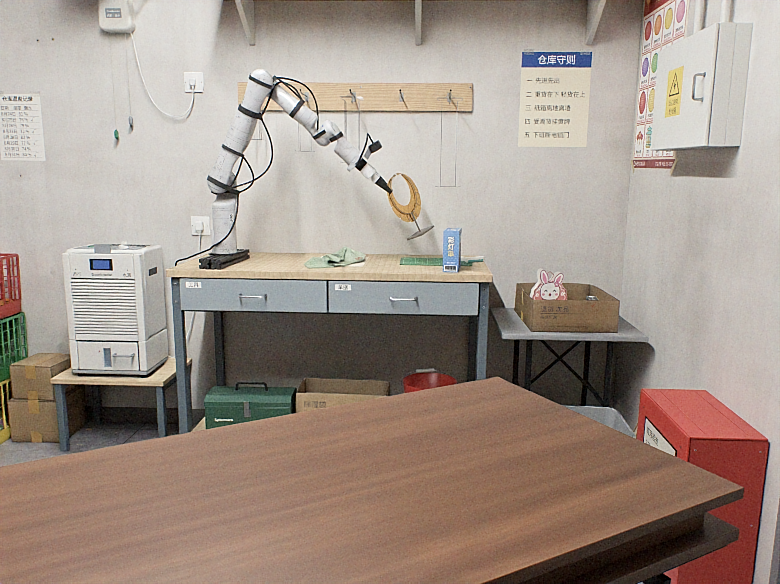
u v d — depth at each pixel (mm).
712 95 1869
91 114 2960
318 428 1190
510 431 1184
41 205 3049
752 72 1822
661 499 943
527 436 1162
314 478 998
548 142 2882
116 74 2922
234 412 2709
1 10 2895
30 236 3079
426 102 2863
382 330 3079
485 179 2927
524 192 2929
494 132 2887
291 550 810
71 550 806
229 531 851
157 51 2894
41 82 2944
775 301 1683
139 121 2955
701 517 993
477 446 1119
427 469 1031
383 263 2709
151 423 3216
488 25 2807
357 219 2988
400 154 2925
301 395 2740
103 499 930
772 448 1685
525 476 1011
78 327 2810
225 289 2505
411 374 2857
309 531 853
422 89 2853
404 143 2915
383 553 805
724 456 1704
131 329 2795
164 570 768
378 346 3094
